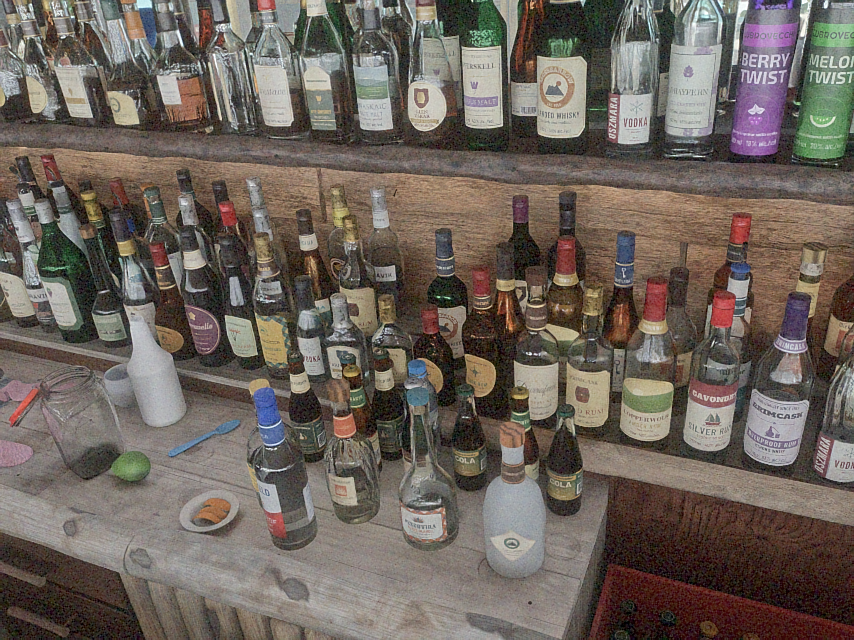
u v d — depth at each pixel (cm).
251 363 159.7
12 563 150.7
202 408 160.6
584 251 144.1
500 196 152.6
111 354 171.7
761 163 108.1
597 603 136.5
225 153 143.5
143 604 133.1
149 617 134.8
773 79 103.5
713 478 117.8
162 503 134.4
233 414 157.8
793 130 122.2
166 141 148.2
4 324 189.3
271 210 178.9
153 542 118.5
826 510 111.8
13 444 153.1
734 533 122.0
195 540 118.4
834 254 132.4
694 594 127.0
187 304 155.8
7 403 167.5
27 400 136.9
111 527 123.3
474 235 160.7
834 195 103.8
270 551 122.2
